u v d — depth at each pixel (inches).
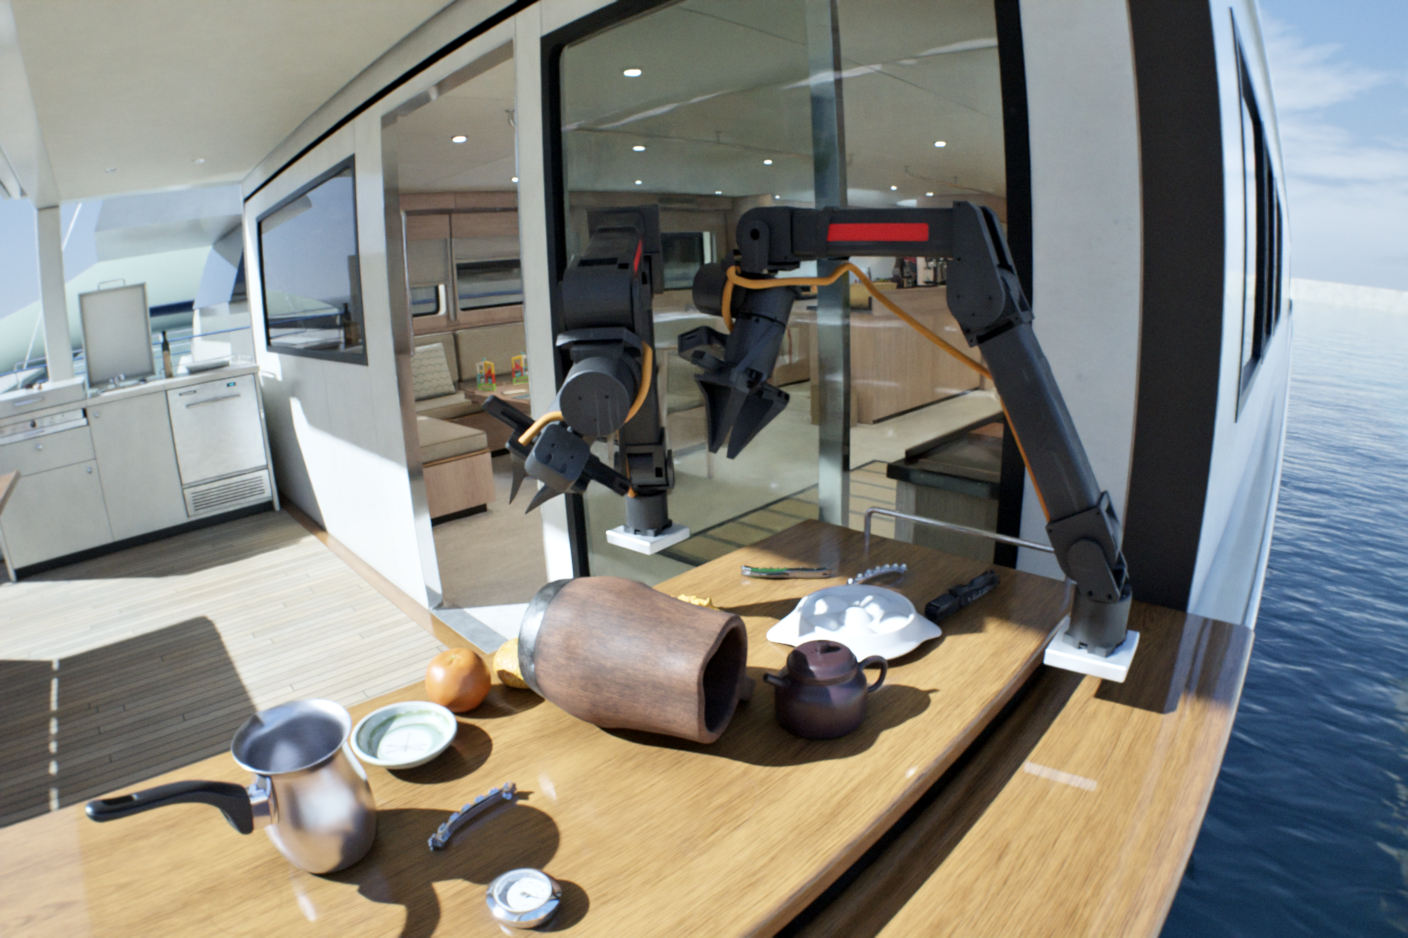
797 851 18.76
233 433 151.33
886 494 158.36
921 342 237.97
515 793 21.46
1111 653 25.91
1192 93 28.71
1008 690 26.25
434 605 110.97
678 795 21.41
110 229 193.24
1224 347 31.21
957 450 59.53
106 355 144.41
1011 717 27.74
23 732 67.84
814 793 21.17
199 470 146.25
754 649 30.17
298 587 118.90
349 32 75.22
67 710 74.66
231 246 257.99
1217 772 22.39
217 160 129.58
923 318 236.90
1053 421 25.51
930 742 23.15
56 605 106.03
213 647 96.13
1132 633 27.24
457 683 25.15
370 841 18.05
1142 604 35.75
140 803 12.78
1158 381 33.83
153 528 139.27
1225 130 28.69
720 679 25.12
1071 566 25.62
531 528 146.85
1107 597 25.04
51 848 15.59
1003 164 176.37
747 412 33.52
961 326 26.89
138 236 225.57
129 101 77.20
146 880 15.51
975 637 29.79
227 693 84.17
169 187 146.72
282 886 16.49
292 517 157.24
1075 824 21.12
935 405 250.92
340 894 16.57
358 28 74.52
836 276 31.39
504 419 28.97
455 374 211.80
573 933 16.01
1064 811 21.84
